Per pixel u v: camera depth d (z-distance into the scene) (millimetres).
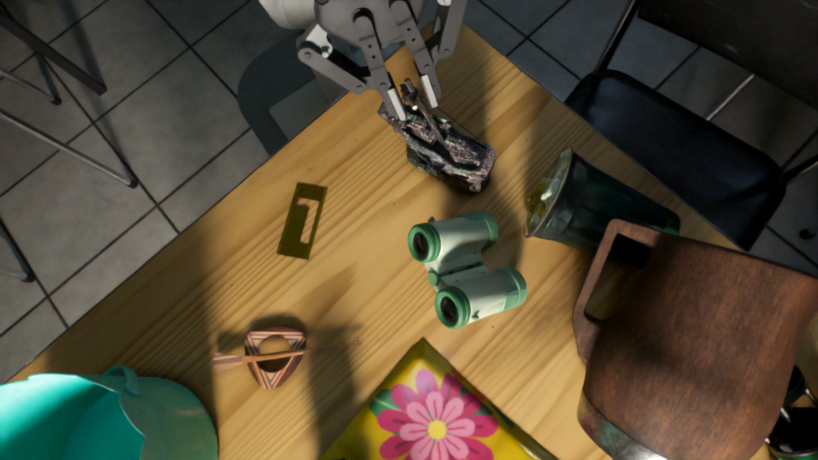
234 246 496
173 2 1570
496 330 448
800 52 578
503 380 434
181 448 377
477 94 523
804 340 422
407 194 496
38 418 411
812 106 614
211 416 448
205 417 436
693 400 295
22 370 477
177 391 430
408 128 438
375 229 488
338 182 507
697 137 794
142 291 491
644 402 310
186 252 499
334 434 434
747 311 296
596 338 365
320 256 485
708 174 772
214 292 483
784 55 593
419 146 436
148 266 498
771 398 297
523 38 1410
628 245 400
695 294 311
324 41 316
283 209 504
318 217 496
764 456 399
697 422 294
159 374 464
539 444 416
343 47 875
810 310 308
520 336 444
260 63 1105
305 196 505
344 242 487
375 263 477
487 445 417
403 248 479
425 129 424
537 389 430
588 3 1425
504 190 488
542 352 439
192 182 1367
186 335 473
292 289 477
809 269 1148
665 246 343
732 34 616
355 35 312
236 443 439
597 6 1419
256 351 458
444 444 420
